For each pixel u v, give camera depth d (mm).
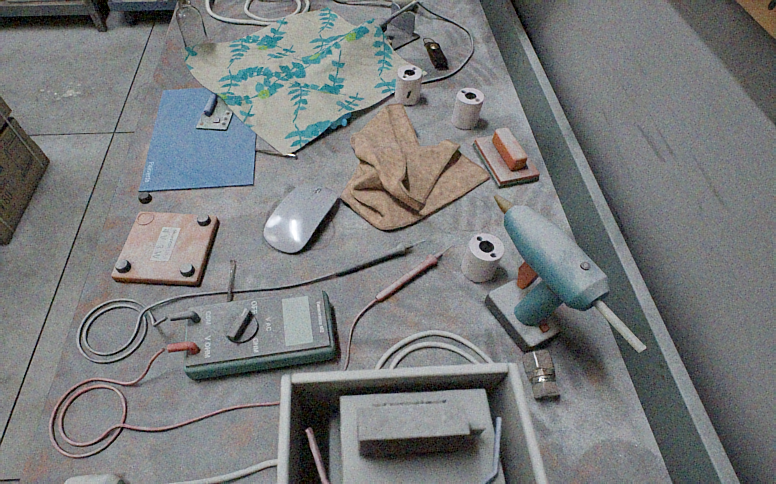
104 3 2543
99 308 492
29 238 1626
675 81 419
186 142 635
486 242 492
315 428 198
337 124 655
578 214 536
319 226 557
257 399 438
